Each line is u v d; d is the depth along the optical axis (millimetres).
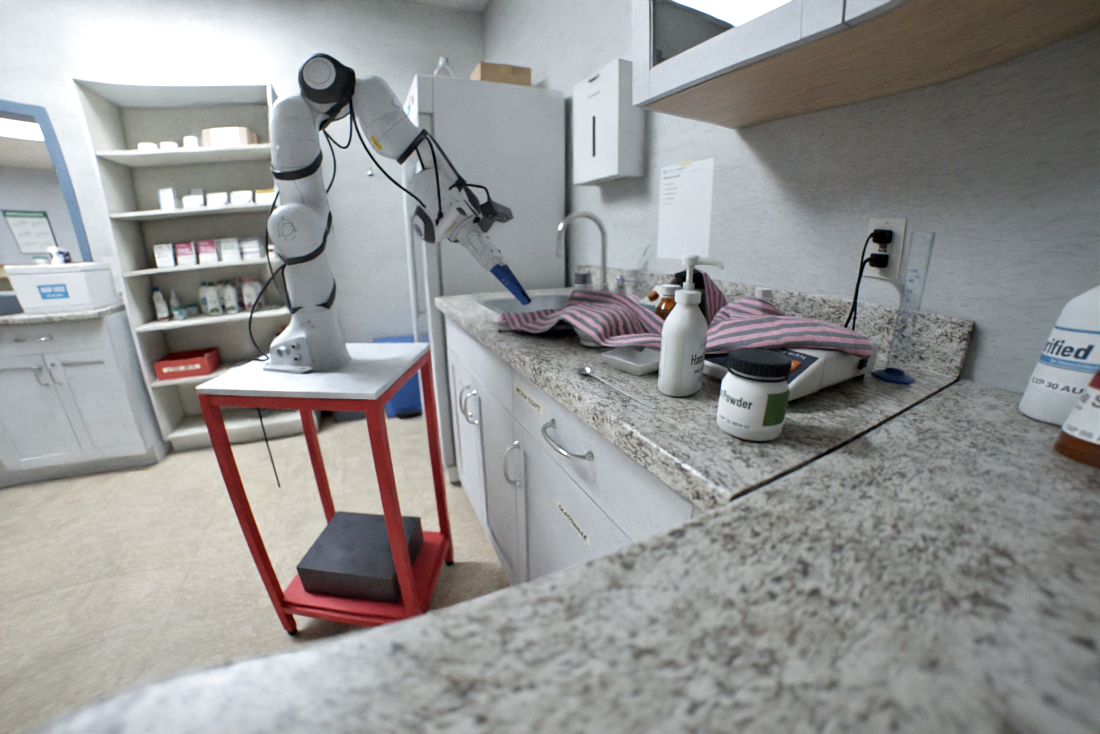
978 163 500
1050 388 382
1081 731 140
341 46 2099
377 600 1049
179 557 1301
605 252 1307
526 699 166
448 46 2339
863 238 689
